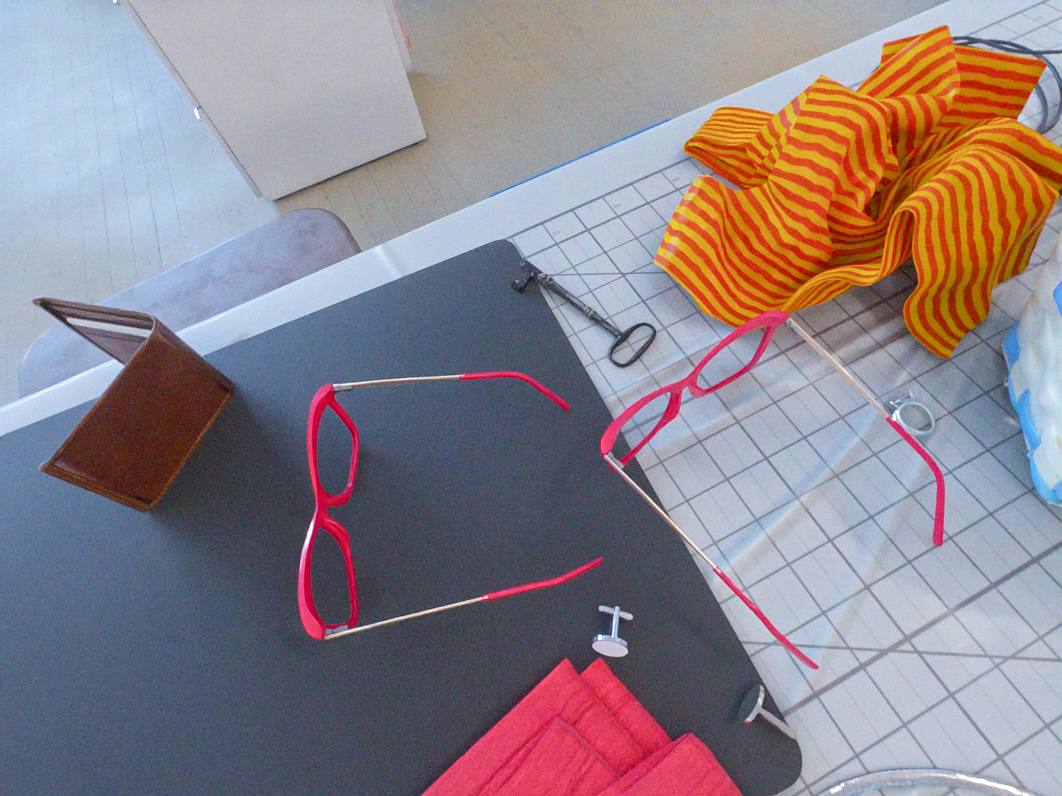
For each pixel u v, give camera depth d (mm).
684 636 260
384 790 243
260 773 251
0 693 281
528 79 2095
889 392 311
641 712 243
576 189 420
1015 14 466
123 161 2122
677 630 261
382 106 1800
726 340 287
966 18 471
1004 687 239
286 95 1648
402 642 272
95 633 291
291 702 264
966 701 238
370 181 1904
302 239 747
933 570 264
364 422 336
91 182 2078
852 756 233
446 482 311
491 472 311
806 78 455
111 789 255
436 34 2324
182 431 327
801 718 241
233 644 280
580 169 430
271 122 1687
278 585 293
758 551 277
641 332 349
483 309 369
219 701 268
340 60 1641
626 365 336
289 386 355
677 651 257
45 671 284
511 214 414
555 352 346
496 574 283
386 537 299
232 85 1566
